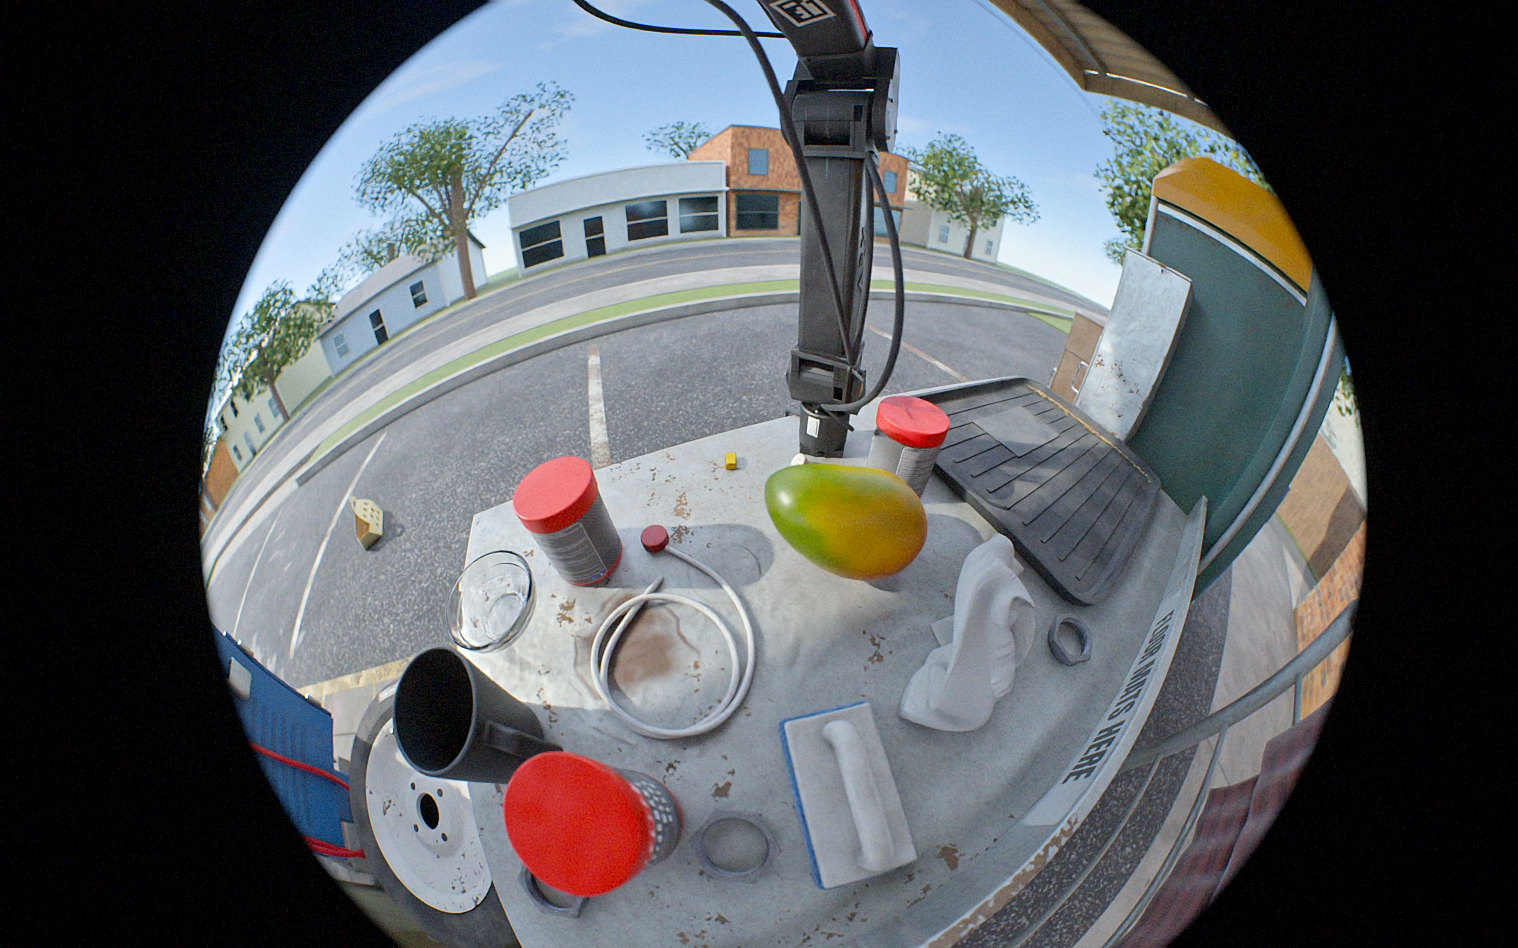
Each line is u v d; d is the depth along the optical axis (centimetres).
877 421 34.5
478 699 13.2
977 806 16.8
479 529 33.1
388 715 24.6
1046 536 34.3
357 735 18.7
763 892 13.4
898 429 31.9
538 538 24.3
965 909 8.7
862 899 12.8
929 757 20.1
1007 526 33.2
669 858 14.6
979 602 22.3
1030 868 9.3
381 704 24.9
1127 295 38.5
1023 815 15.5
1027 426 51.7
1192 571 23.1
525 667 23.1
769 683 24.5
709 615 27.8
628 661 24.8
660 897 12.3
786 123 12.5
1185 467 46.6
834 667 25.5
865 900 12.7
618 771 14.0
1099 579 29.8
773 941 10.5
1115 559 31.4
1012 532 32.6
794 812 17.7
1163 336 34.9
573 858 8.4
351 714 51.4
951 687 19.6
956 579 31.2
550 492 24.3
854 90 13.6
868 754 18.8
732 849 15.6
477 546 31.4
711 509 36.8
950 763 19.6
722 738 21.4
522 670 22.8
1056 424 54.3
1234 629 83.5
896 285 18.5
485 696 14.1
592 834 9.5
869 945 9.0
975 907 8.4
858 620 28.4
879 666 25.5
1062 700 21.7
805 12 6.1
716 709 22.4
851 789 14.4
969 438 47.3
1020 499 38.5
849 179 19.3
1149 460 56.4
